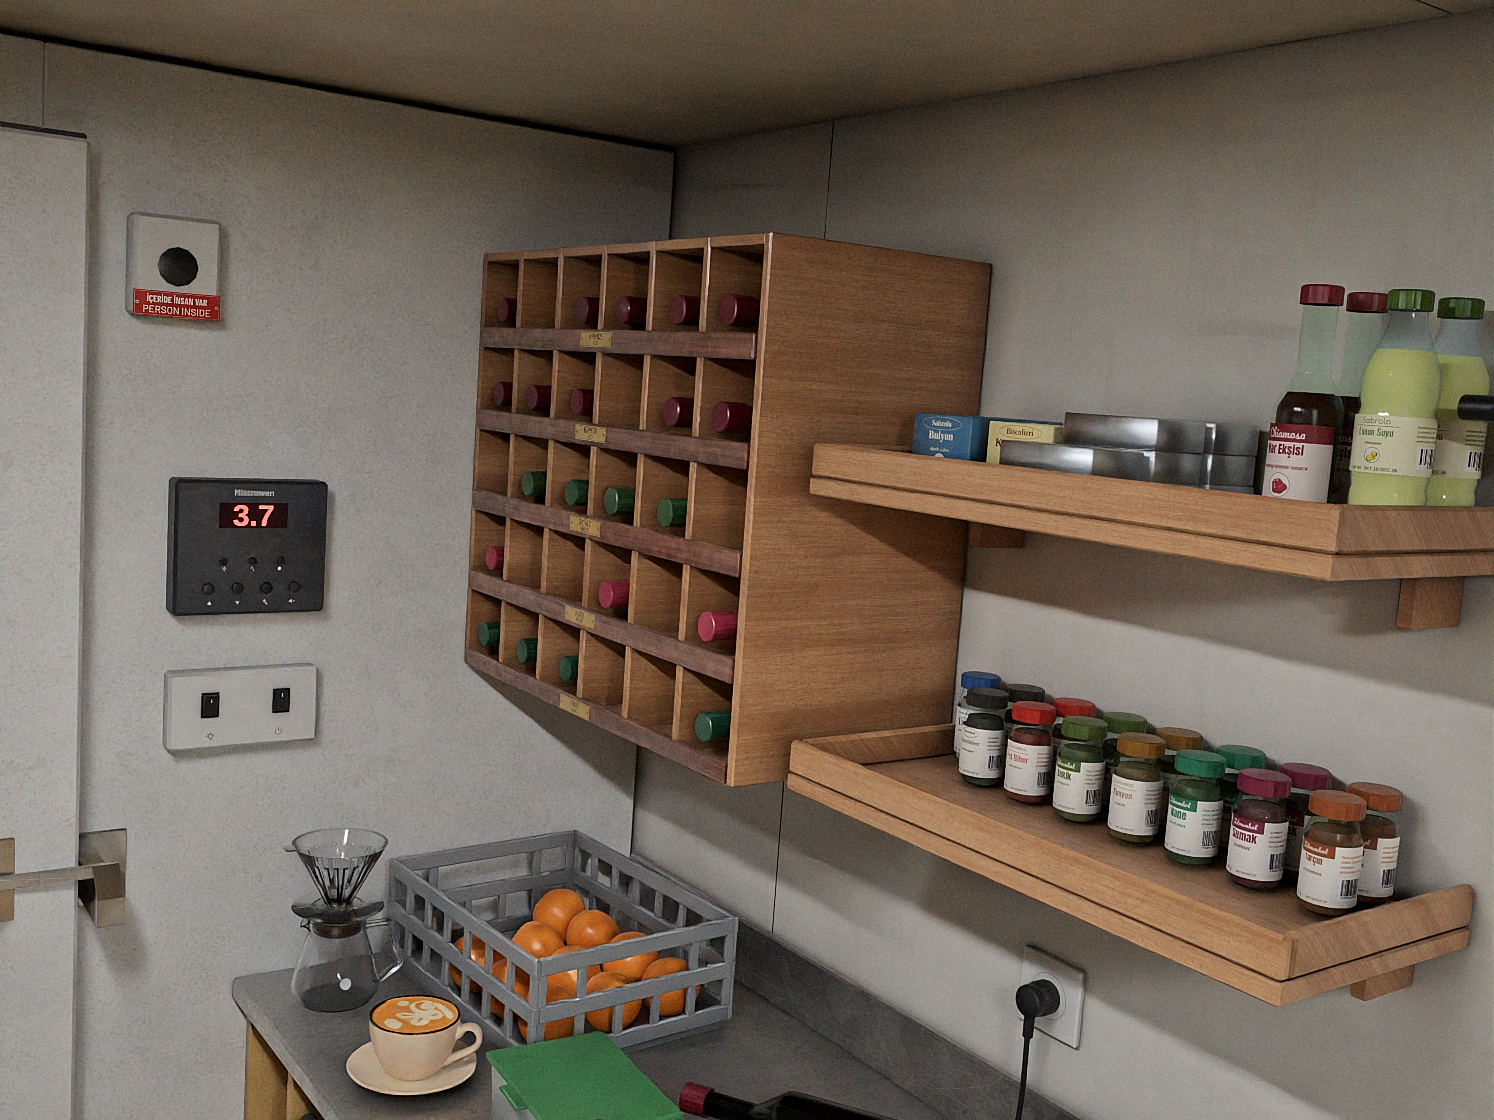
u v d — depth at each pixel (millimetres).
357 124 1873
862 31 1381
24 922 1697
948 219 1682
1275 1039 1338
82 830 1797
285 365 1862
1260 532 1044
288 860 1955
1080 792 1382
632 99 1802
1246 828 1224
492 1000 1808
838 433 1528
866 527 1568
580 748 2195
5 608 1639
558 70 1659
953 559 1649
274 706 1880
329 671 1951
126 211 1729
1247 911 1185
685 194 2137
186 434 1803
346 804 1991
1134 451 1233
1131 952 1474
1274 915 1179
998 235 1616
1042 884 1221
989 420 1475
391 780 2025
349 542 1943
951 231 1678
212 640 1856
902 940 1760
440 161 1943
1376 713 1253
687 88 1710
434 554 2015
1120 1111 1488
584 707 1758
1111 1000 1496
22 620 1651
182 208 1765
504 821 2137
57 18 1572
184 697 1816
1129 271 1467
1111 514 1156
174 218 1720
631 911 2042
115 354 1744
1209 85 1386
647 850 2245
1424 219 1213
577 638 1888
